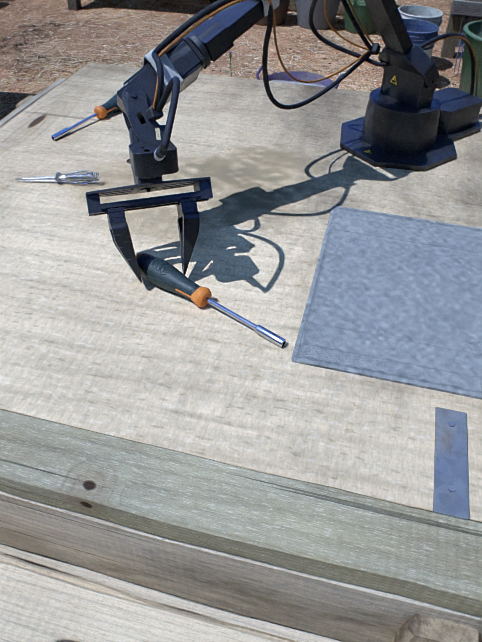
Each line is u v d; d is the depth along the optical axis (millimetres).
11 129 1039
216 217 826
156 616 457
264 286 712
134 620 454
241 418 562
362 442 543
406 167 937
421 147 960
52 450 527
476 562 453
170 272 683
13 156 960
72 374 601
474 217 837
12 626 448
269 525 476
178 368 610
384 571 448
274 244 778
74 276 722
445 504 493
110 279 719
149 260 696
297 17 4583
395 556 457
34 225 806
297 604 531
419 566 450
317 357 619
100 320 663
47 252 759
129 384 592
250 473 512
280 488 502
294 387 592
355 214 830
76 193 872
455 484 508
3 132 1030
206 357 622
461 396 586
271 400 579
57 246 769
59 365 610
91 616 455
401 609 481
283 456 530
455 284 715
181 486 502
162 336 645
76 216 824
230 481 506
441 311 677
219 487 502
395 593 465
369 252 762
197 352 627
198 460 522
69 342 636
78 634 445
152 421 558
